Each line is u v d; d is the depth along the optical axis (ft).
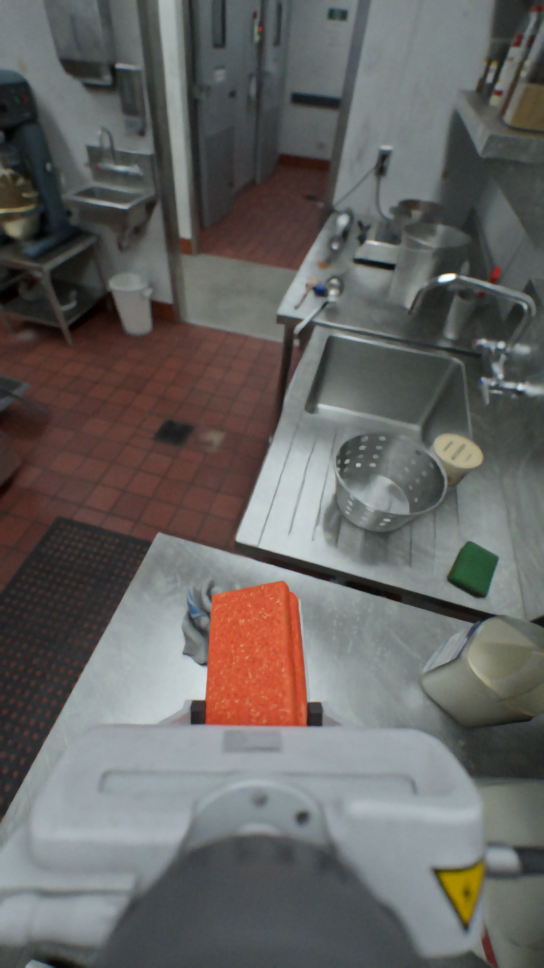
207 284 11.351
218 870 0.296
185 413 7.592
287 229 14.882
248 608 0.963
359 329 4.147
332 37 17.702
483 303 3.774
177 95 9.677
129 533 5.769
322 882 0.290
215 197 14.102
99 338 9.126
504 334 3.479
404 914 0.434
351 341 4.044
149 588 2.128
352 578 2.308
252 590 0.991
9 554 5.425
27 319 8.514
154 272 8.940
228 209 15.628
